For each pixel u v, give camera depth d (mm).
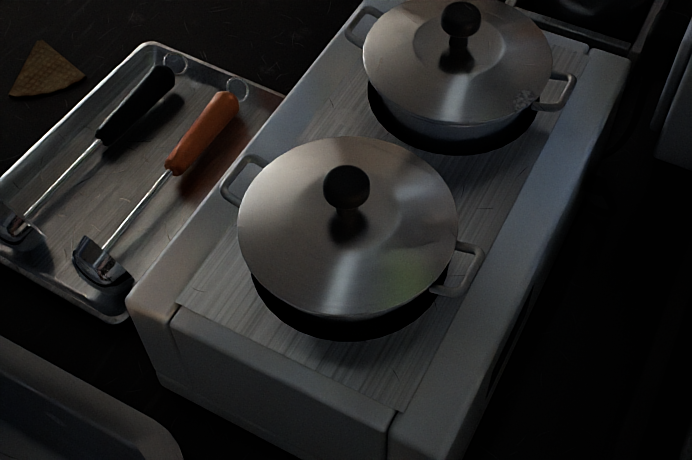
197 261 503
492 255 501
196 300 486
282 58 791
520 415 574
